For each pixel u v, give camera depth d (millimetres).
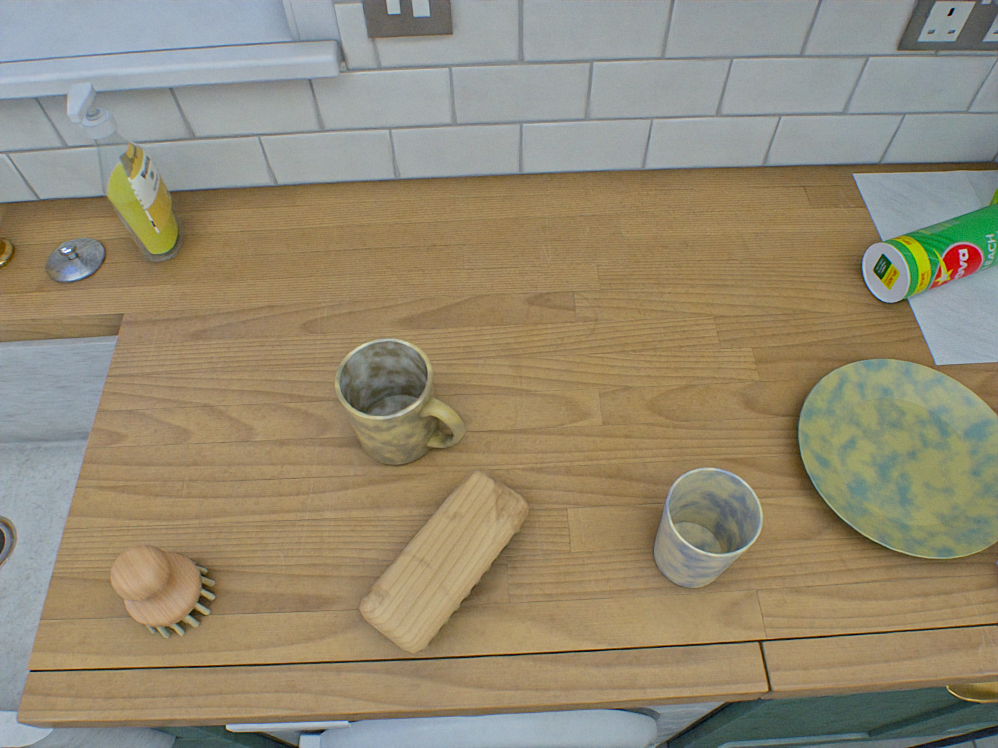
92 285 819
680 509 631
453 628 614
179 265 832
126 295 810
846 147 880
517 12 720
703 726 1040
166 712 580
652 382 739
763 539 651
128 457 702
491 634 611
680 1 714
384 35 722
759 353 756
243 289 811
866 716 1023
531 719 793
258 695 587
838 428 701
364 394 698
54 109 782
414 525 663
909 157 896
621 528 658
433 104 807
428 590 578
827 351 757
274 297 804
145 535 660
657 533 627
